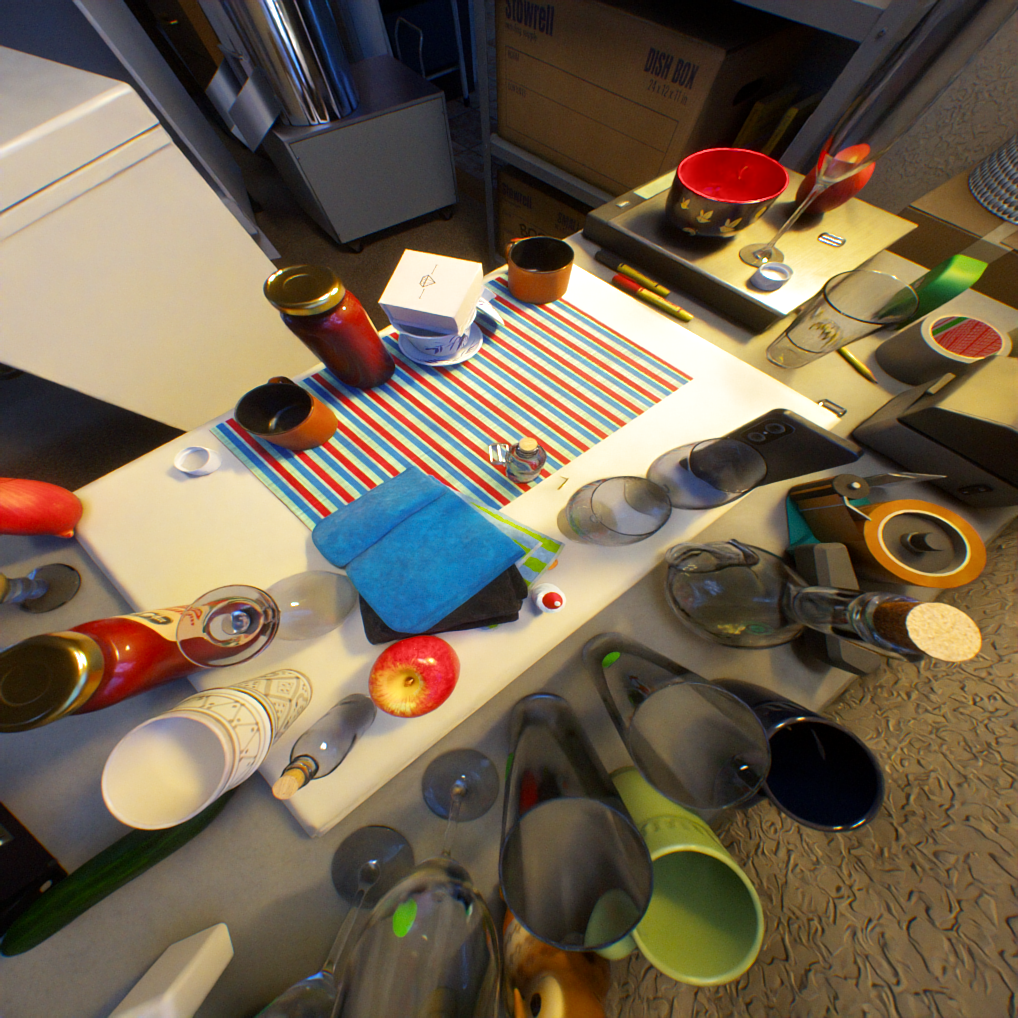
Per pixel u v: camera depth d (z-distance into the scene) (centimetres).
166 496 36.6
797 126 70.0
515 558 28.6
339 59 100.2
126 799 20.0
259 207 157.7
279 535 35.1
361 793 28.1
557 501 35.9
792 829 25.6
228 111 100.3
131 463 37.9
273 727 23.3
